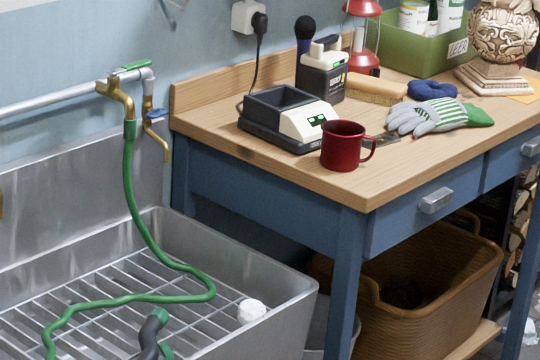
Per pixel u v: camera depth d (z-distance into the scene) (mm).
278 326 1995
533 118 2476
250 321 2040
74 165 2083
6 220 1992
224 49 2371
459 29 2674
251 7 2324
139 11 2127
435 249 3032
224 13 2329
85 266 2186
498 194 2989
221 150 2217
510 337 2993
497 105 2503
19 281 2056
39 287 2101
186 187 2344
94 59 2076
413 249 3078
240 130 2240
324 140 2079
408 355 2636
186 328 2039
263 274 2158
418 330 2597
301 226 2155
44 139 2045
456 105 2332
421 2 2669
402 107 2370
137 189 2251
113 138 2143
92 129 2136
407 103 2374
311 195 2113
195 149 2298
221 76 2363
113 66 2123
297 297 2020
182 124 2274
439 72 2665
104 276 2184
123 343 1985
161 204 2330
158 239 2333
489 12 2498
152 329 1969
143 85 2149
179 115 2288
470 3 3181
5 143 1972
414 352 2639
